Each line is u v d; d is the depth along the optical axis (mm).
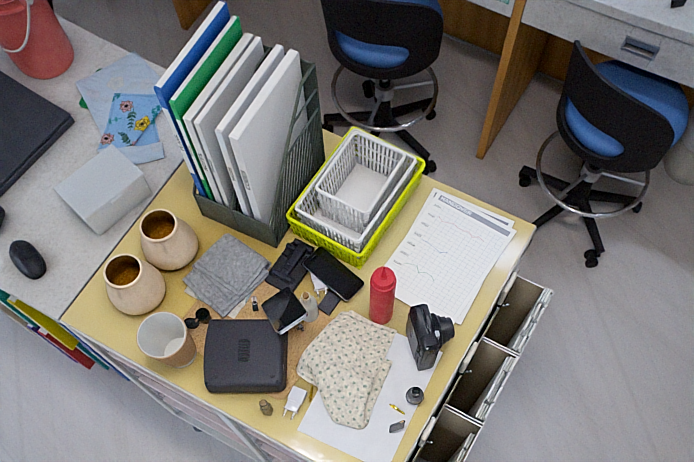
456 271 1307
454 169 2472
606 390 2171
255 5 2765
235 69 1079
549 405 2156
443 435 1572
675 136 1811
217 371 1192
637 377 2185
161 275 1278
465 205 1358
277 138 1167
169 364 1206
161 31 2723
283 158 1174
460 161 2483
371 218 1288
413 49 1873
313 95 1164
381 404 1220
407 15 1728
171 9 2763
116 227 1362
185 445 2126
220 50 1074
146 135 1439
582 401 2159
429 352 1146
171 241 1239
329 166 1272
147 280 1223
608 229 2376
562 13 1771
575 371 2195
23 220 1371
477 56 2655
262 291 1300
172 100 1022
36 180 1405
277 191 1210
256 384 1186
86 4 2770
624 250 2346
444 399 1501
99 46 1528
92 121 1456
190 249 1284
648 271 2317
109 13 2756
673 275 2310
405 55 1924
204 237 1346
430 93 2594
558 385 2179
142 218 1240
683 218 2388
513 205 2415
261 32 2714
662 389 2170
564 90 1810
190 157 1174
